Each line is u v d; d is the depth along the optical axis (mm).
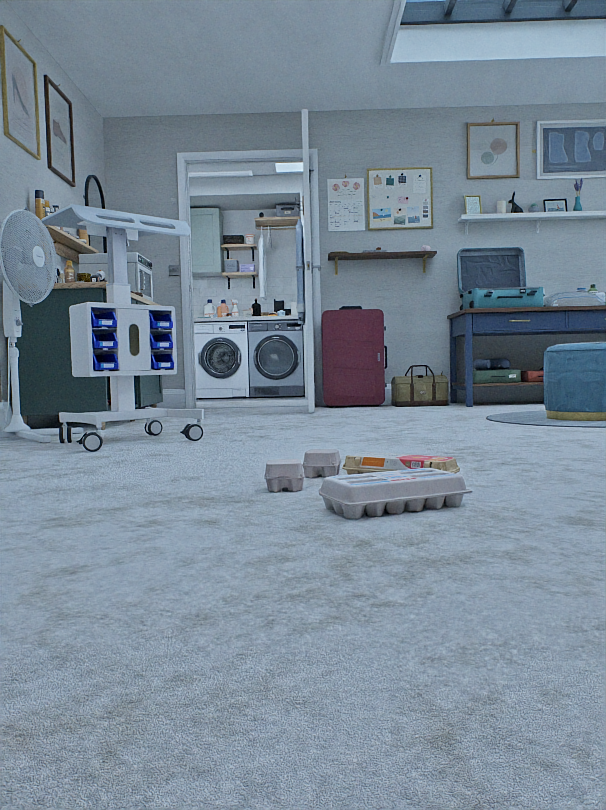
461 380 5477
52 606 871
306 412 4713
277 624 790
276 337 7229
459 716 573
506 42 4492
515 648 707
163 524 1327
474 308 4867
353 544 1142
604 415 3387
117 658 706
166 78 4708
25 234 3056
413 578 950
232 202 7420
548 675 644
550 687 620
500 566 997
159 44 4219
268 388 7307
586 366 3379
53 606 870
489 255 5308
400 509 1366
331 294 5450
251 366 7293
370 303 5450
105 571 1020
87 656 713
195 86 4852
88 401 3584
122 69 4553
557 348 3499
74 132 4727
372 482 1362
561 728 550
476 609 823
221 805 463
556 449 2343
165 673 668
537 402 5258
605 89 5081
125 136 5398
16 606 874
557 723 558
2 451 2703
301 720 572
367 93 5048
